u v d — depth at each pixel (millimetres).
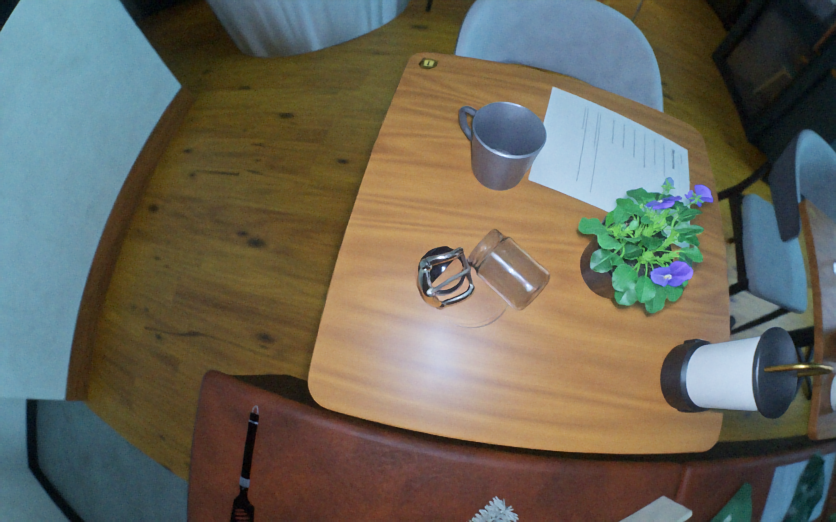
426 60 487
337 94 1395
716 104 1487
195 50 1603
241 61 1513
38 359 694
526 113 353
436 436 602
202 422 558
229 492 520
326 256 1180
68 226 838
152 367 1053
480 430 344
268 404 576
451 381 359
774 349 192
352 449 557
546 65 694
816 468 431
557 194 420
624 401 350
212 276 1159
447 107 458
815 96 752
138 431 973
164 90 1181
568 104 465
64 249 835
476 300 382
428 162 431
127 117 1012
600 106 468
